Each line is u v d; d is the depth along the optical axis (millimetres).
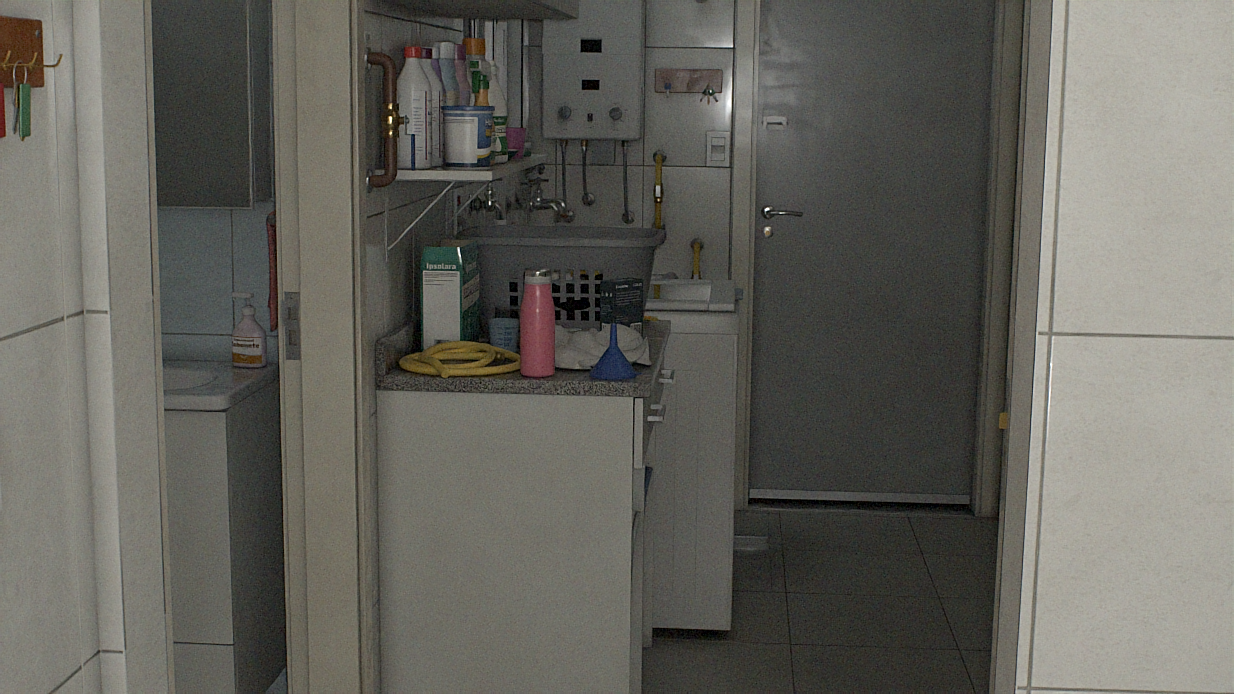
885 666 4106
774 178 5552
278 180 3031
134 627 1882
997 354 5475
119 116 1799
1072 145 1674
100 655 1854
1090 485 1731
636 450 3242
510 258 3758
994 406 5505
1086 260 1692
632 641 3769
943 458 5665
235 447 3255
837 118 5502
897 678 4021
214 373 3437
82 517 1796
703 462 4206
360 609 3159
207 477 3211
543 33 5264
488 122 3231
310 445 3094
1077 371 1712
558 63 5274
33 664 1674
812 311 5617
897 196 5529
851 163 5523
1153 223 1680
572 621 3310
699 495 4222
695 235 5502
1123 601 1748
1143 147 1668
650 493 4161
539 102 5469
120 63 1797
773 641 4286
